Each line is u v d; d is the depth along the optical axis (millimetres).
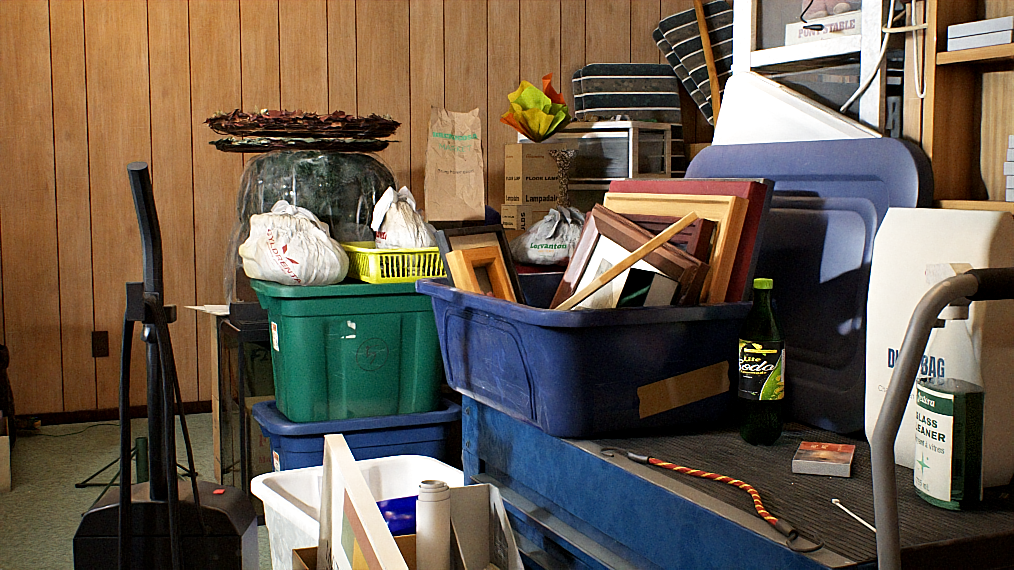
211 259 5361
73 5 5044
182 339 5339
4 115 4973
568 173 4524
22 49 4979
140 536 1730
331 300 3280
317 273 3310
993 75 1591
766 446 1607
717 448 1599
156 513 1723
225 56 5312
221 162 5343
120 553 1660
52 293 5105
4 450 4031
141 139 5199
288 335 3290
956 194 1625
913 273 1458
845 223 1729
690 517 1346
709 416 1722
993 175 1597
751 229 1747
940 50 1593
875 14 1842
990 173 1602
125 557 1694
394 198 3421
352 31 5532
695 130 6316
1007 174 1481
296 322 3270
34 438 4881
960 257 1388
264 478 2603
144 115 5195
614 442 1633
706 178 1916
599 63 5899
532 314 1595
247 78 5359
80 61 5073
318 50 5476
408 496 2789
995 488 1390
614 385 1645
